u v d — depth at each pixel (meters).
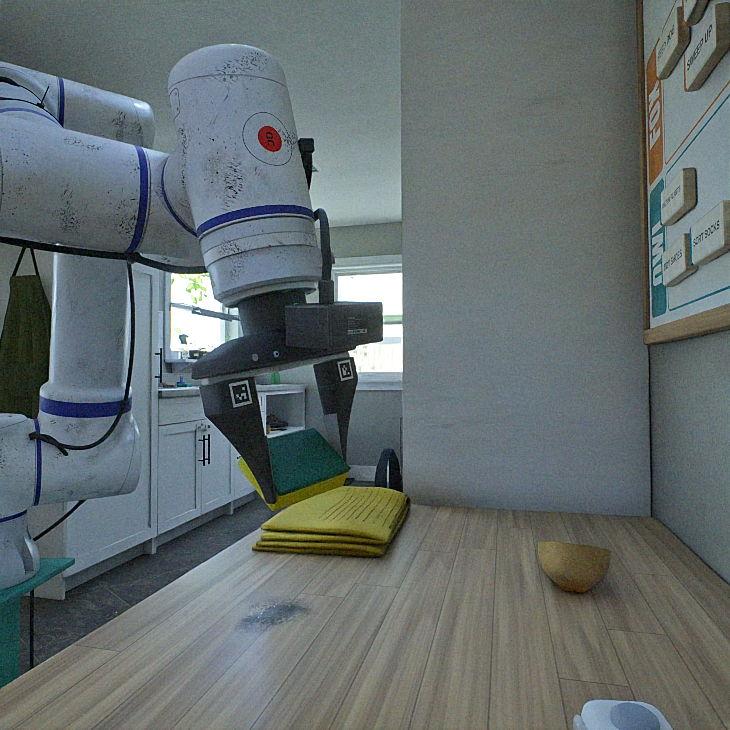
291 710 0.298
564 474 0.754
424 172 0.814
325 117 3.052
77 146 0.457
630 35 0.748
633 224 0.741
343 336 0.398
